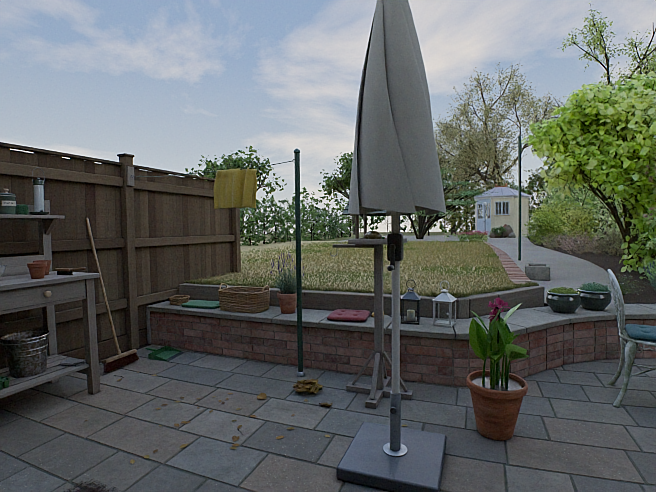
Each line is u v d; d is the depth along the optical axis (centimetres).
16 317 267.3
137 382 282.3
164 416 230.0
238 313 339.9
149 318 378.1
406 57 161.2
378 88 161.5
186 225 438.7
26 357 231.6
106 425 217.5
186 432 212.2
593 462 174.1
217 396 259.1
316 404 246.5
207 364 322.0
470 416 225.7
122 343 352.6
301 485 166.3
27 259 261.4
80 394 259.3
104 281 338.2
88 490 159.7
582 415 220.2
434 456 176.1
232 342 341.6
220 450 193.9
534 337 285.1
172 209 417.9
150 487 163.6
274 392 265.6
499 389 199.7
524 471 170.9
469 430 209.7
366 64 175.7
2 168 254.7
